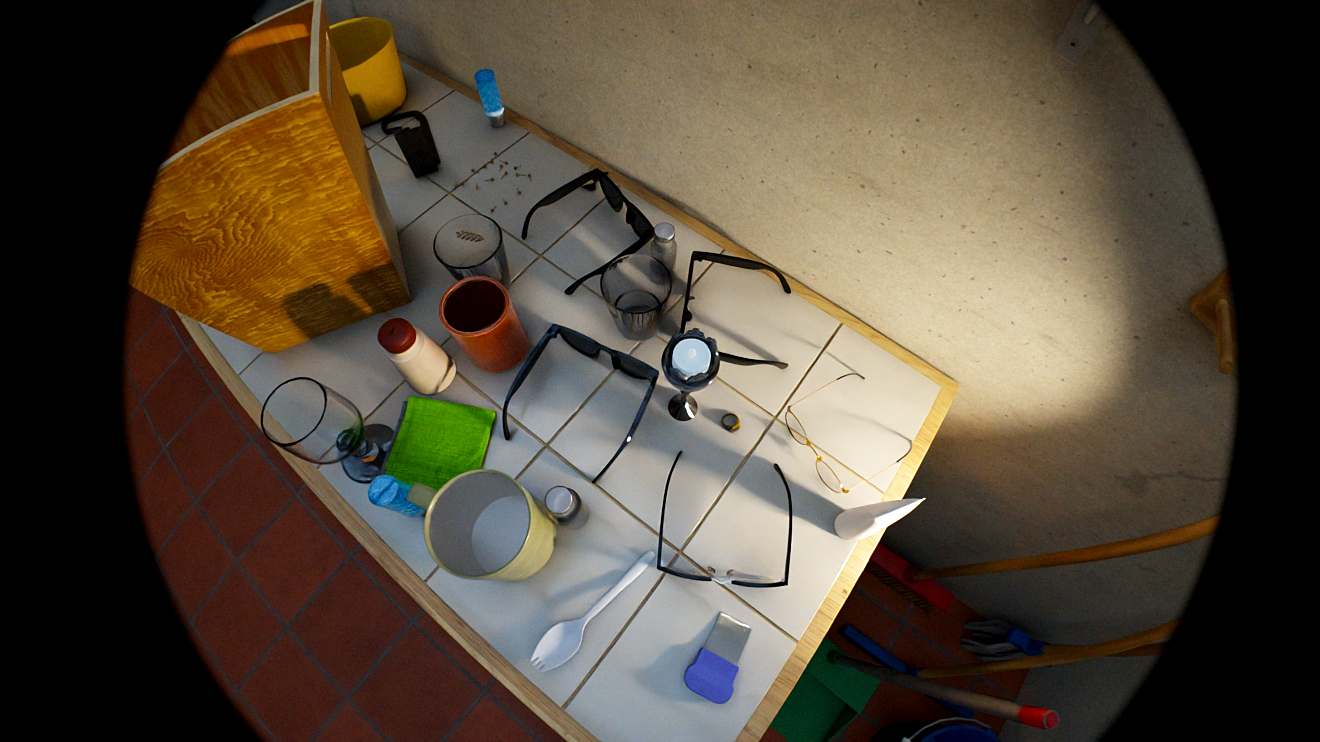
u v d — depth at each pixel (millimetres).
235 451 1276
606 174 758
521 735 1050
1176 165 302
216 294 470
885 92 425
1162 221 341
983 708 540
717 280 688
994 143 396
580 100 699
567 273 680
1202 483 475
